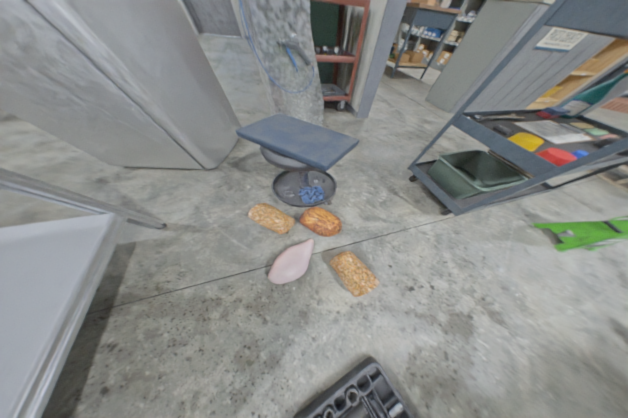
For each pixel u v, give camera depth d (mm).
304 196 832
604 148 399
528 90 2062
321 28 1398
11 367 335
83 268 456
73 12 412
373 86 1433
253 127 567
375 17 1113
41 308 395
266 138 532
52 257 464
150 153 853
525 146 554
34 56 471
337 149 532
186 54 728
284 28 614
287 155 523
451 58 1844
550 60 1721
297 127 595
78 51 468
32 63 486
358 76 1486
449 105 2015
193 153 865
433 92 2148
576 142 650
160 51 612
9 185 383
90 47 460
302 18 604
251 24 640
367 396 489
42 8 389
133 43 531
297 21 607
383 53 1216
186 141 795
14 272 434
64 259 464
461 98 1875
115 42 491
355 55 1432
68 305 409
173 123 710
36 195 427
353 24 1333
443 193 859
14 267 441
